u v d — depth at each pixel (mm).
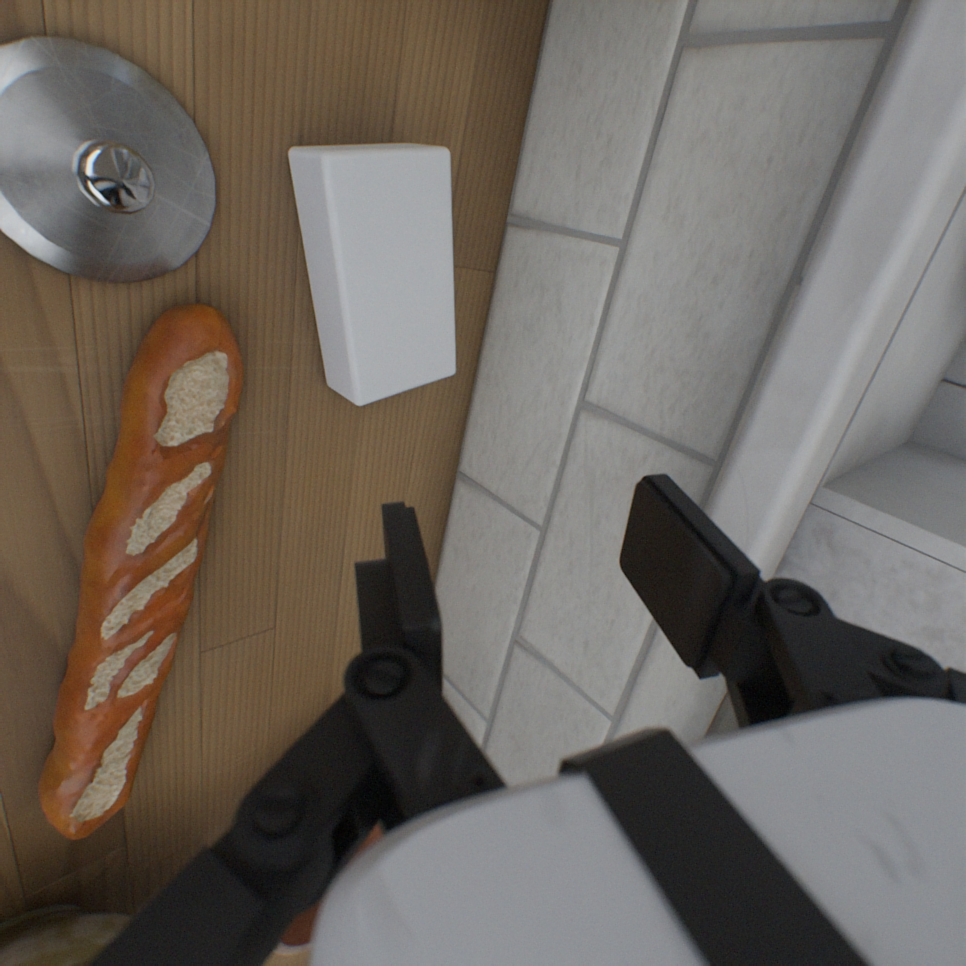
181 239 194
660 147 230
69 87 159
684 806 64
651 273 240
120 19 166
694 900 55
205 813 335
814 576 217
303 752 81
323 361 256
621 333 255
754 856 59
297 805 74
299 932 350
